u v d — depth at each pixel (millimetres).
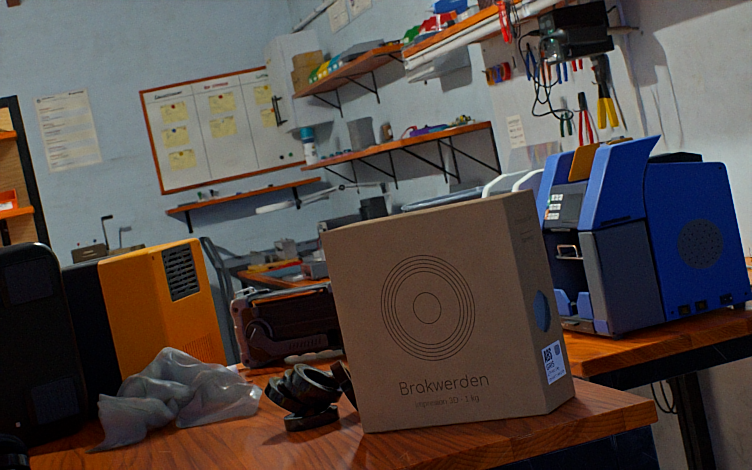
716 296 2614
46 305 1863
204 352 2054
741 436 3659
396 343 1405
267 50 7928
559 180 2817
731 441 3724
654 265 2598
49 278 1866
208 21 8135
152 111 8049
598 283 2564
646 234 2578
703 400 3838
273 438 1530
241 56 8178
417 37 4811
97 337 1960
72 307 1965
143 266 1935
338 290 1429
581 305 2670
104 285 1951
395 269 1393
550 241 2812
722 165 2618
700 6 3322
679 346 2480
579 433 1286
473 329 1361
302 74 7304
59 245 7941
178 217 8093
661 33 3552
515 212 1346
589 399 1367
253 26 8195
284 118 7878
